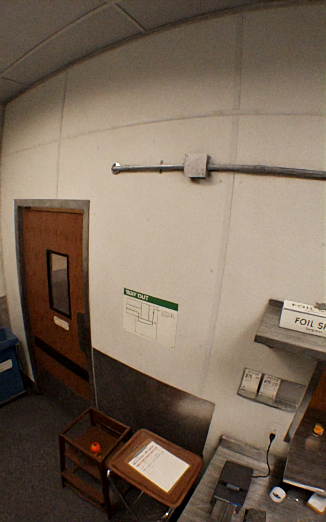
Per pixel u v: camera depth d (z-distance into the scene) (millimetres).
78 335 1796
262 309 1012
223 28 834
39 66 1298
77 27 940
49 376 2247
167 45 983
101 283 1487
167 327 1285
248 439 1152
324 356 636
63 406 2249
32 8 746
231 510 776
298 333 748
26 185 1778
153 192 1184
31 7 738
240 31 801
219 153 983
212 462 1101
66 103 1402
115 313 1472
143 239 1265
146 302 1327
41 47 1081
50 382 2270
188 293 1186
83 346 1791
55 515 1205
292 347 684
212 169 995
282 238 921
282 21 708
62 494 1382
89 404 1951
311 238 862
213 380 1201
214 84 923
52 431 1968
